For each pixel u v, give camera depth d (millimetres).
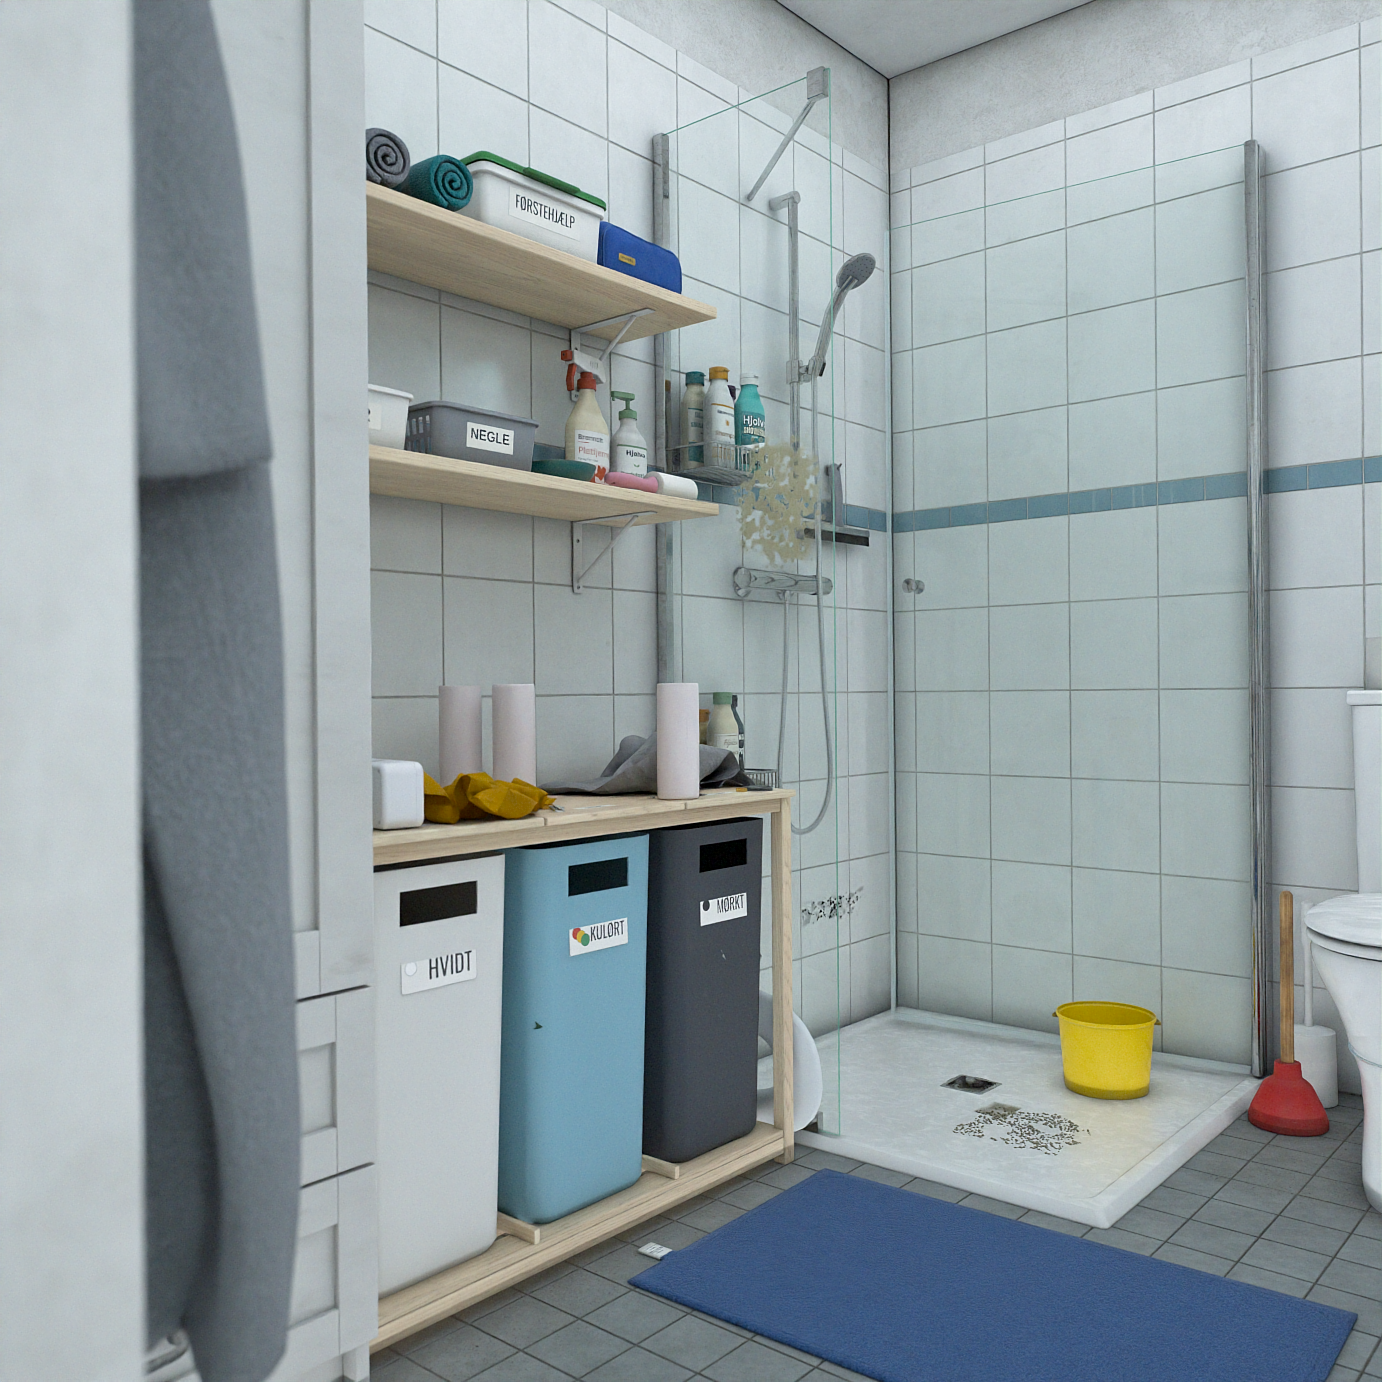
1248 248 2474
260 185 1300
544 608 2204
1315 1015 2476
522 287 2019
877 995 3036
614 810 1758
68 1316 449
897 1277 1685
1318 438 2464
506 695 1882
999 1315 1580
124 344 467
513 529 2150
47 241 446
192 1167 678
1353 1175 2035
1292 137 2490
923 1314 1585
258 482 660
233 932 629
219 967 621
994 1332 1539
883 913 3059
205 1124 682
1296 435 2490
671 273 2202
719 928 2009
